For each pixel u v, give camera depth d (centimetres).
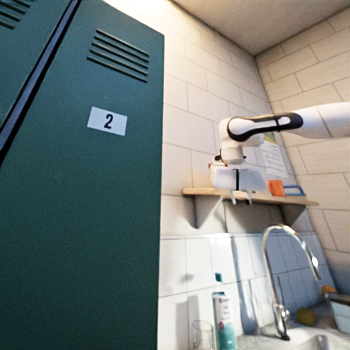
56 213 26.6
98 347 23.0
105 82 41.3
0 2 35.9
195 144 110.9
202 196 90.2
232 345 63.6
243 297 82.9
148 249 31.0
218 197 83.7
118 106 40.4
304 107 173.5
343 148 142.7
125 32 52.7
